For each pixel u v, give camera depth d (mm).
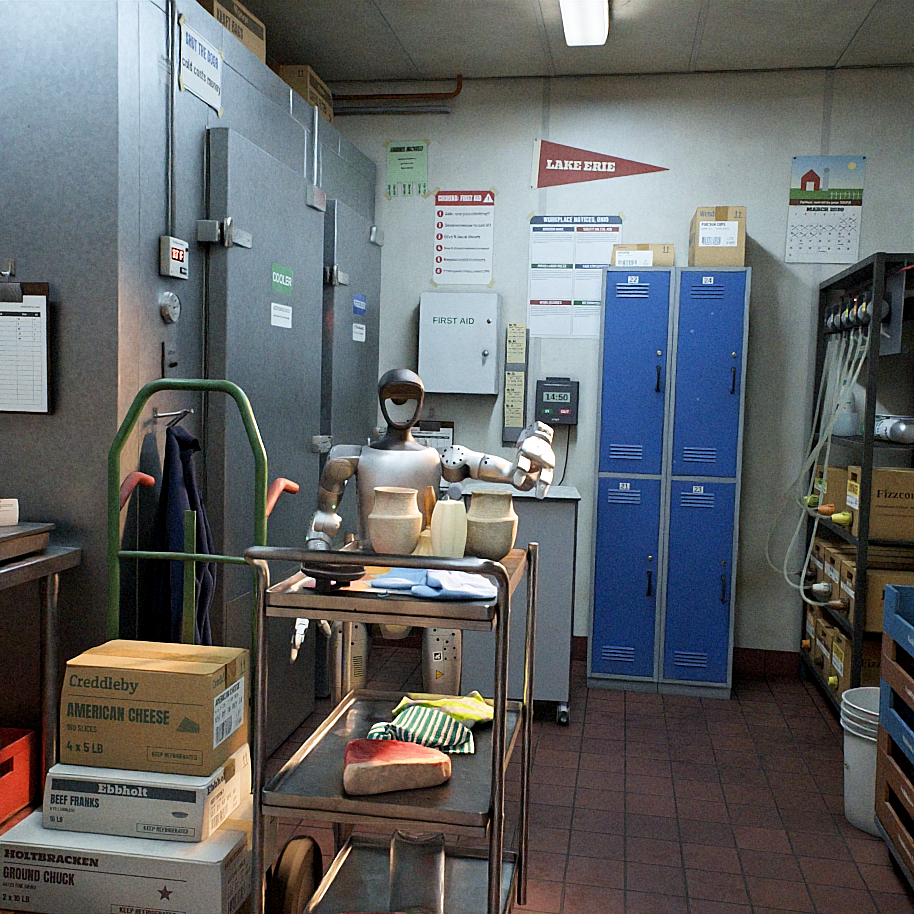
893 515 3523
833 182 4338
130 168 2405
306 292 3517
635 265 4133
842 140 4324
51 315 2404
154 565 2535
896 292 3490
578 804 3059
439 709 2105
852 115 4311
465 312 4495
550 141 4531
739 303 4033
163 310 2588
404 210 4664
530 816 2963
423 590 1773
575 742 3588
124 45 2360
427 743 1956
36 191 2390
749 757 3502
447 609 1638
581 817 2968
